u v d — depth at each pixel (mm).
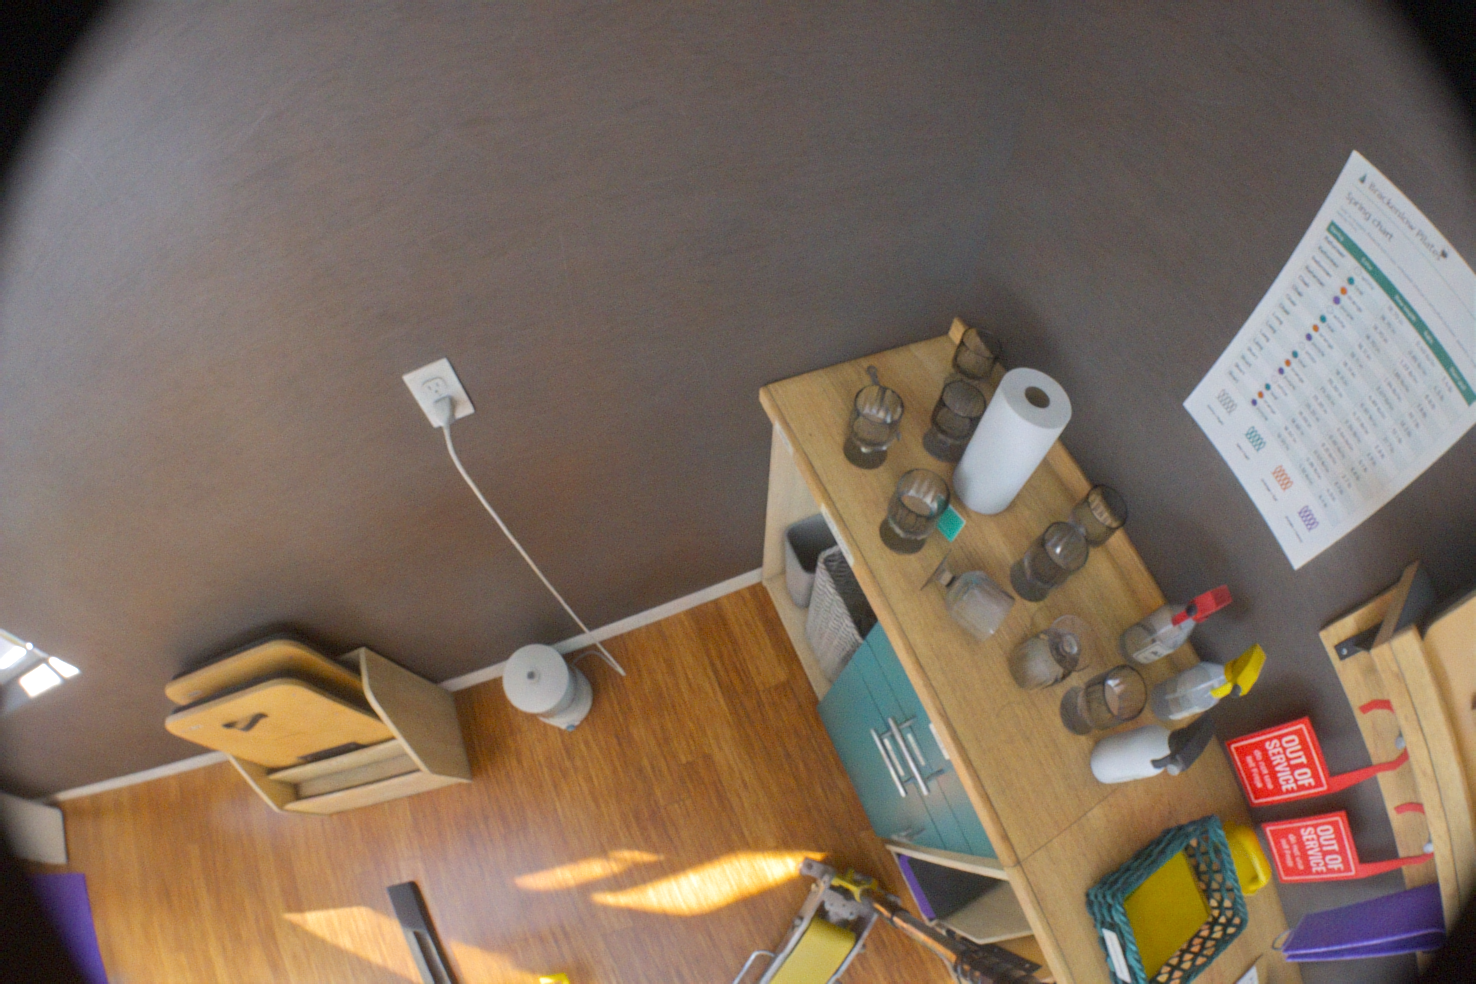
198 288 376
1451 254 170
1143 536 752
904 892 1269
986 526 849
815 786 1439
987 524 851
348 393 613
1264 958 417
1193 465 619
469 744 1457
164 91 199
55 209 174
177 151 254
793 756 1484
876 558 820
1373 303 285
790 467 1204
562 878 1273
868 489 881
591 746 1482
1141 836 582
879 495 876
